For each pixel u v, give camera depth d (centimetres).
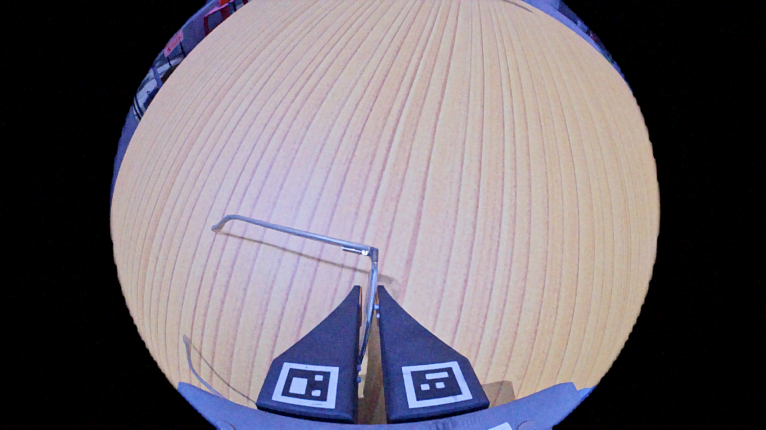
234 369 13.9
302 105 22.5
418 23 29.2
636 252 18.1
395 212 18.9
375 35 27.4
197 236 17.5
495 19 32.7
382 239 18.2
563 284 17.1
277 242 17.8
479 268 17.6
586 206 19.8
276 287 16.6
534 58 28.5
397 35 27.5
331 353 7.8
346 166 20.1
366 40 26.8
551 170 21.0
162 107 23.5
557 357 14.8
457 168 20.5
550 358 14.8
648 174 23.3
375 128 21.6
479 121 22.5
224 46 27.9
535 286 17.1
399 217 18.8
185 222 17.9
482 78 25.0
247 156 20.3
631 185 21.6
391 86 23.6
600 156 22.5
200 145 20.8
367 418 13.4
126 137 40.6
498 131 22.2
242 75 24.5
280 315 15.9
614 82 33.5
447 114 22.6
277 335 15.3
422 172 20.2
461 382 6.3
